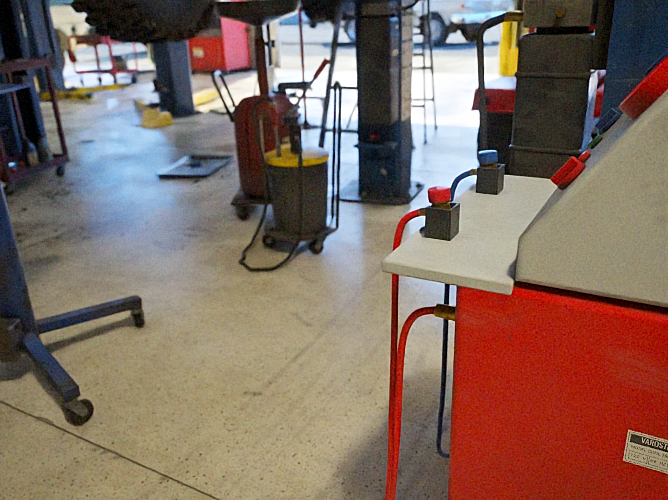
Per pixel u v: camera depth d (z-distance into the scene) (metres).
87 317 2.189
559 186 0.779
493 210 1.070
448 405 1.855
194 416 1.854
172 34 2.776
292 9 3.173
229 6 3.083
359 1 3.406
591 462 0.830
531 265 0.776
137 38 2.789
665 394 0.747
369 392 1.932
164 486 1.588
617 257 0.719
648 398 0.759
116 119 6.961
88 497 1.563
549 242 0.754
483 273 0.830
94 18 2.668
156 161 4.970
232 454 1.691
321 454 1.676
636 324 0.735
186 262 2.977
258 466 1.643
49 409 1.916
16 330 1.955
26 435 1.803
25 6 8.322
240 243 3.185
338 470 1.617
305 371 2.056
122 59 9.925
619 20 1.308
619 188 0.692
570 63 1.412
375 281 2.691
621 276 0.725
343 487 1.560
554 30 1.429
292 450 1.696
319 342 2.228
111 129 6.388
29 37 8.520
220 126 6.302
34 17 8.354
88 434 1.795
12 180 4.143
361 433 1.751
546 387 0.825
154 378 2.053
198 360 2.147
